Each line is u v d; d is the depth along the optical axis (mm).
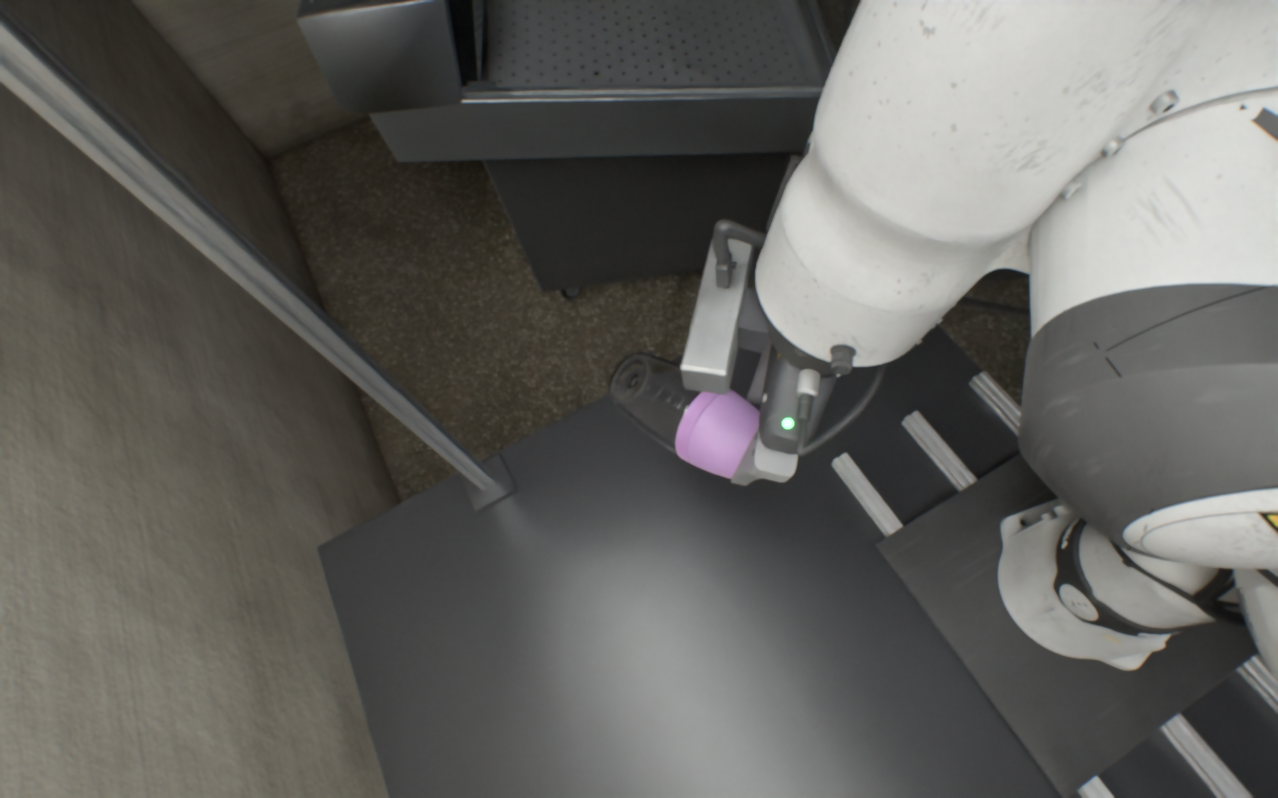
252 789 641
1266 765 608
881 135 178
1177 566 457
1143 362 145
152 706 582
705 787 634
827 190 212
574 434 826
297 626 869
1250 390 131
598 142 1101
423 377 1754
